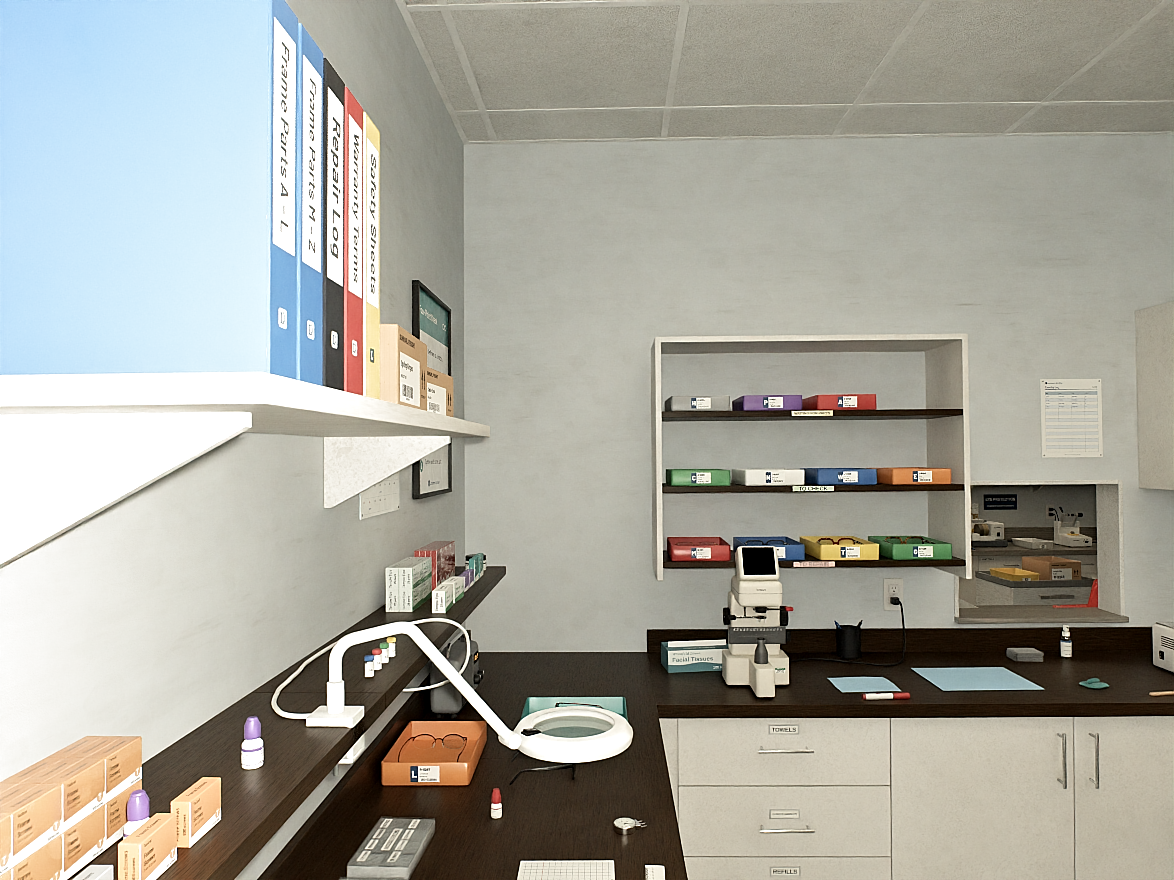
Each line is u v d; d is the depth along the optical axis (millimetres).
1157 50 2204
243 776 835
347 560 1567
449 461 2492
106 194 579
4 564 642
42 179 580
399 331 1065
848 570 2785
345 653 1360
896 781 2201
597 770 1741
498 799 1515
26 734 700
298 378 629
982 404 2784
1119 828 2183
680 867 1326
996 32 2111
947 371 2605
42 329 578
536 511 2817
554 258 2834
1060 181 2793
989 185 2799
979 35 2127
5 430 637
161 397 539
